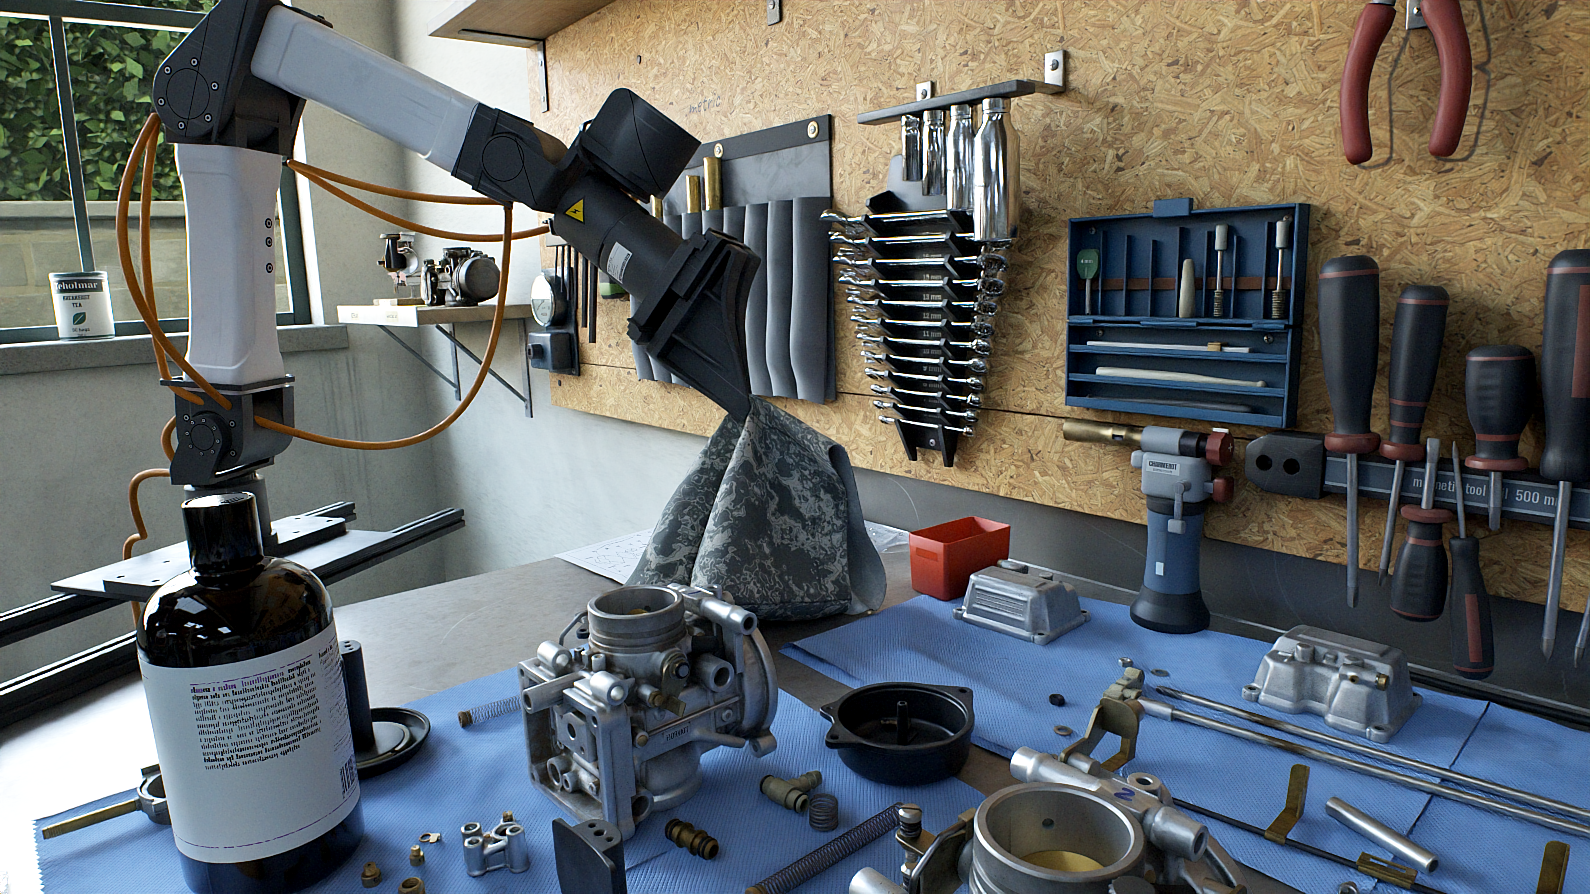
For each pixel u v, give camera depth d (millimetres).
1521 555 481
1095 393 674
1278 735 472
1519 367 443
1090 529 716
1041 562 758
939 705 487
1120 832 248
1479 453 465
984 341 725
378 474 1991
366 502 1982
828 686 554
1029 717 503
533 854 395
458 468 1933
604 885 289
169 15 1729
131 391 1675
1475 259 479
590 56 1186
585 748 407
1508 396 445
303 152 1827
